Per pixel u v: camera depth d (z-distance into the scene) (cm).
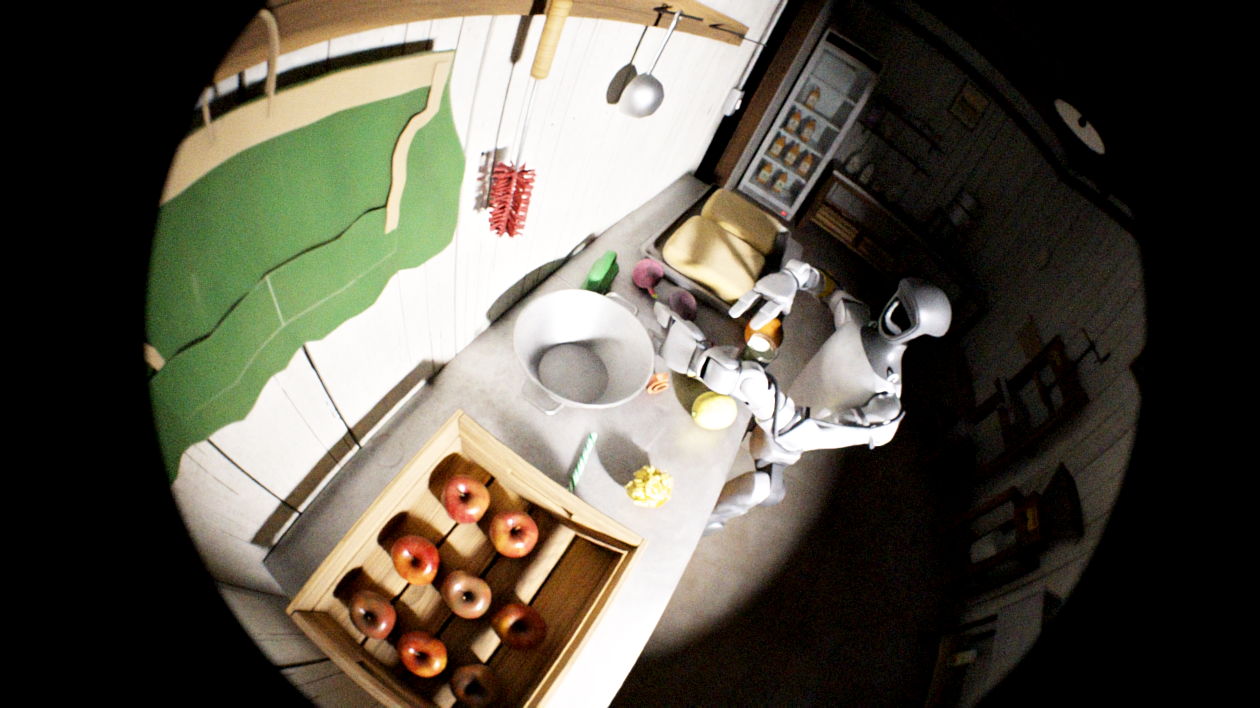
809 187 340.1
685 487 70.4
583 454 67.0
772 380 65.5
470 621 41.5
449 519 50.8
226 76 8.8
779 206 365.5
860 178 341.3
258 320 19.2
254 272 17.4
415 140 26.9
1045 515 109.8
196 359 13.1
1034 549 109.0
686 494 69.5
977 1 171.7
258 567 29.4
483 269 63.4
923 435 246.0
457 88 33.2
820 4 186.4
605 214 102.9
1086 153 139.2
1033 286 242.9
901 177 336.6
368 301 31.8
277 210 17.2
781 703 102.2
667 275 106.1
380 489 49.5
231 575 22.4
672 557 60.5
